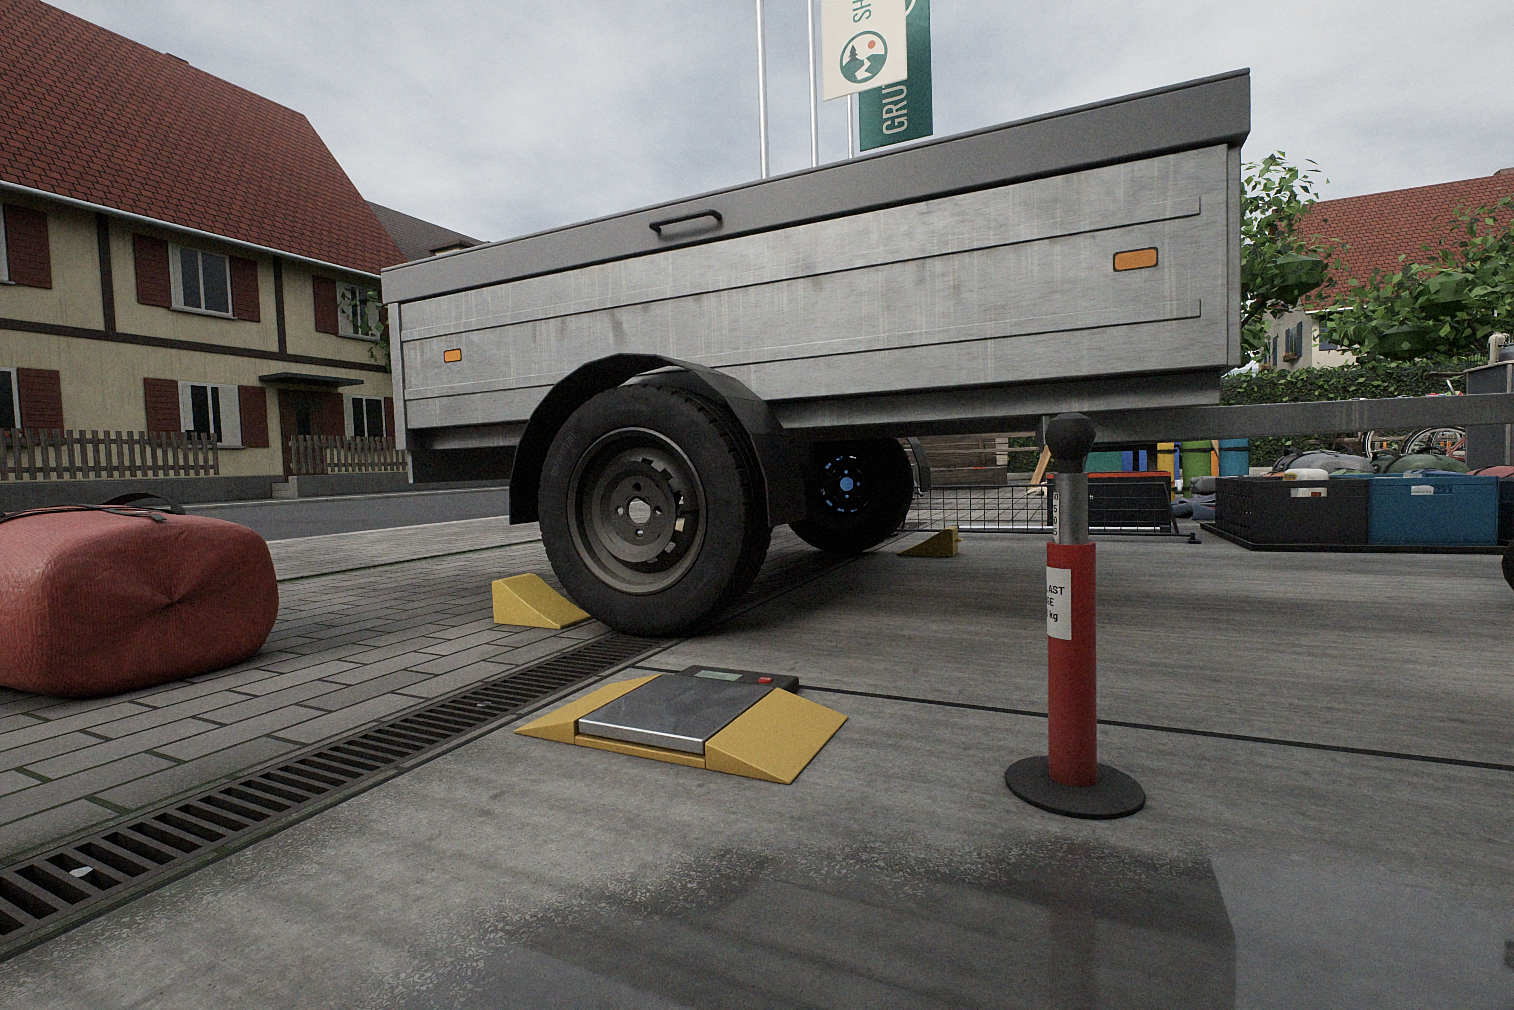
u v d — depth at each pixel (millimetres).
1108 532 2846
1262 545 2405
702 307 1562
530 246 1759
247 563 1369
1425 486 2486
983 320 1302
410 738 968
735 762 805
